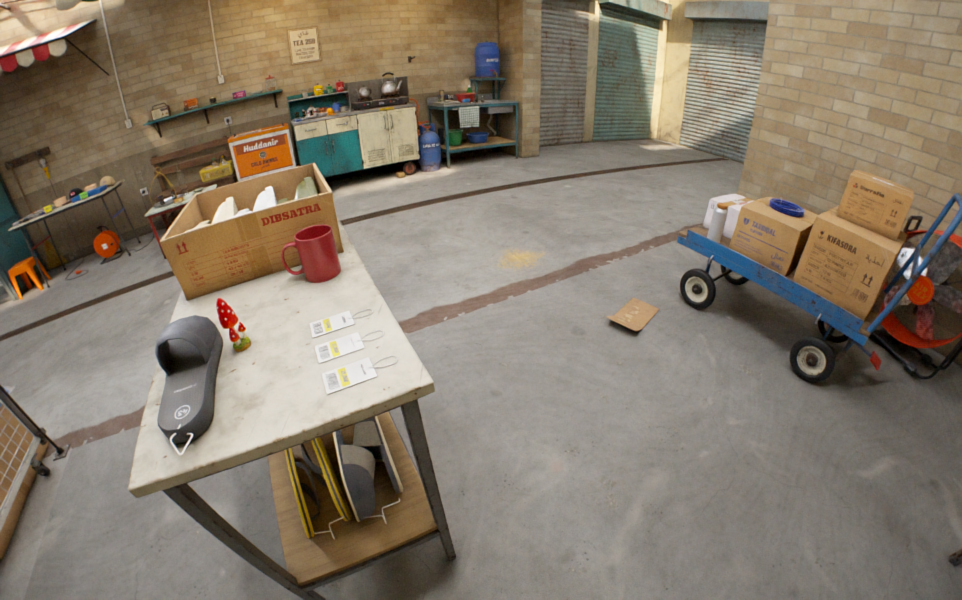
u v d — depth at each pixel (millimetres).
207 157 3393
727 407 1323
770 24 1785
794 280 1359
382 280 2235
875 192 1033
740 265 1536
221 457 374
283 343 561
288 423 427
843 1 1318
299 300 669
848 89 1530
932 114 1149
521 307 1963
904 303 1397
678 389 1430
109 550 767
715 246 1634
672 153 5754
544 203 3344
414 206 3362
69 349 1638
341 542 729
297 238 703
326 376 498
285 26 3208
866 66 1376
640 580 830
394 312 1949
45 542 712
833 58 1531
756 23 4306
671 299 1993
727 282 2142
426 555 928
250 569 835
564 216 3064
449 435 1298
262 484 1087
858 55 1390
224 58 3043
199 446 384
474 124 4361
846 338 1499
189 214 806
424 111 4574
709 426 1256
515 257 2439
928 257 795
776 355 1551
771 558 802
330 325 598
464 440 1279
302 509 698
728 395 1375
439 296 2069
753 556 822
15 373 1402
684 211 3238
